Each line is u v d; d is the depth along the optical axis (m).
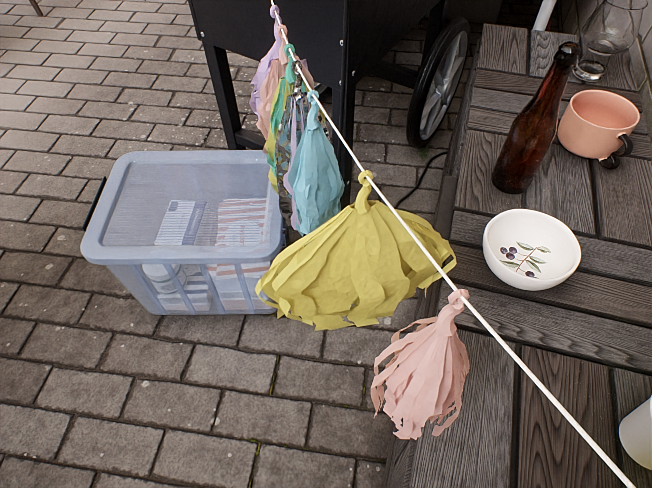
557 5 1.961
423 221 0.425
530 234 0.616
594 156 0.713
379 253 0.411
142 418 0.904
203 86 1.611
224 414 0.907
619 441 0.472
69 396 0.932
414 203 1.254
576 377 0.511
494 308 0.567
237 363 0.972
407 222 0.411
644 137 0.765
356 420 0.897
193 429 0.890
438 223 0.678
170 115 1.509
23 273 1.122
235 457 0.858
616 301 0.571
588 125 0.679
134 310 1.055
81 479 0.836
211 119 1.494
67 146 1.417
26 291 1.090
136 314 1.048
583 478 0.448
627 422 0.460
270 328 1.023
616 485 0.444
